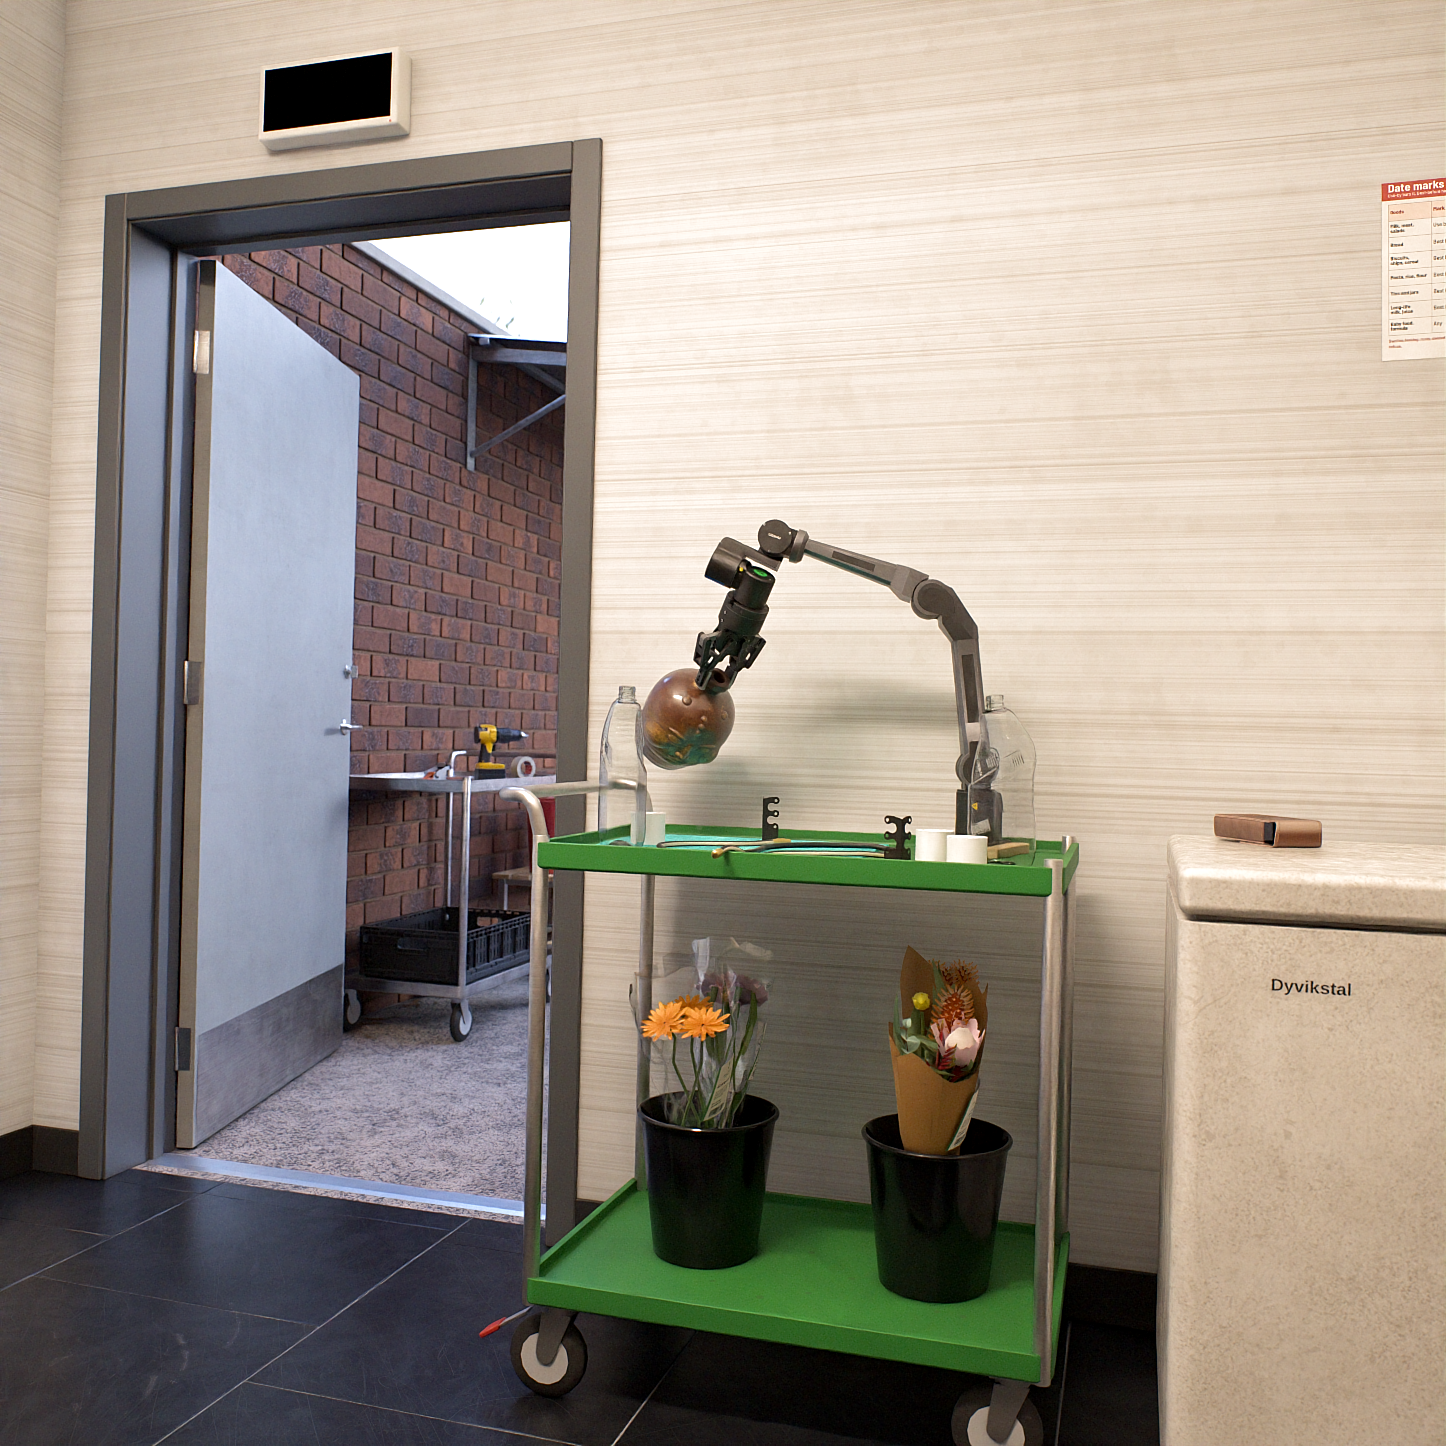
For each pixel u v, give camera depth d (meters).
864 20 2.468
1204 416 2.287
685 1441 1.896
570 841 2.119
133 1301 2.306
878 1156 2.009
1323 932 1.563
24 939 2.941
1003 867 1.795
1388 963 1.542
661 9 2.583
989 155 2.398
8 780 2.891
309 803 3.831
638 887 2.570
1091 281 2.344
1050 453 2.360
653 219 2.581
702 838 2.334
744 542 2.519
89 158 2.969
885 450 2.445
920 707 2.420
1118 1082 2.312
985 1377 2.108
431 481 5.000
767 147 2.518
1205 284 2.290
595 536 2.606
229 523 3.248
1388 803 2.196
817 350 2.484
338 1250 2.557
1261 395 2.261
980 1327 1.900
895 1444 1.901
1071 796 2.341
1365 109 2.221
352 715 4.526
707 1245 2.078
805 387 2.490
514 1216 2.759
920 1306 1.966
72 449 2.969
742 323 2.527
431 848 5.055
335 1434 1.890
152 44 2.925
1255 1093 1.581
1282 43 2.259
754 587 2.175
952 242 2.415
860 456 2.458
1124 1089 2.309
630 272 2.593
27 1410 1.931
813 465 2.483
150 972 3.040
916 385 2.430
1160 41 2.316
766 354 2.512
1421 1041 1.531
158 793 3.051
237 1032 3.360
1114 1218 2.310
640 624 2.577
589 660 2.606
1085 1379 2.108
